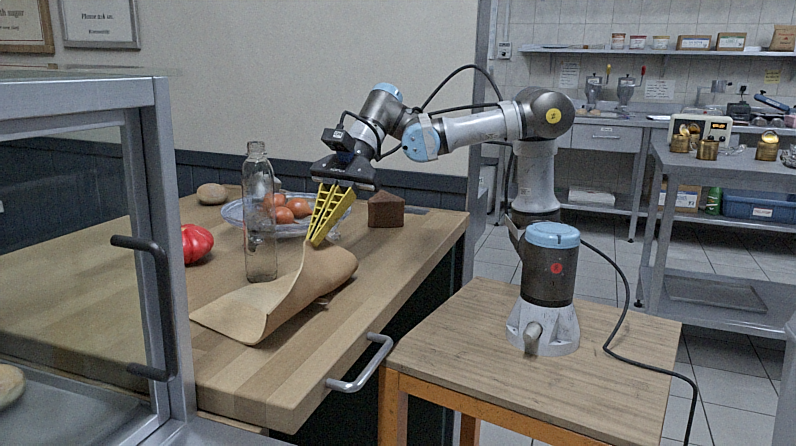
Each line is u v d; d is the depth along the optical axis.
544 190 1.007
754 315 2.409
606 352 0.945
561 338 0.937
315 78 1.457
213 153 1.626
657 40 4.112
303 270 0.769
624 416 0.776
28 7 1.735
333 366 0.697
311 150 1.516
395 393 0.917
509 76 4.742
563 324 0.930
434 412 1.536
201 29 1.543
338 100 1.450
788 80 4.052
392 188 1.460
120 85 0.493
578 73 4.541
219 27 1.521
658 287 2.392
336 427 1.675
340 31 1.400
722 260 3.777
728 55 4.145
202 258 1.039
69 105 0.448
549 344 0.923
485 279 1.247
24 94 0.412
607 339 0.943
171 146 0.560
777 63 4.050
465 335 0.993
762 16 4.012
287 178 1.566
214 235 1.171
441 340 0.973
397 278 0.965
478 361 0.908
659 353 0.946
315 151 1.512
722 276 2.844
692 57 4.230
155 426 0.616
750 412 2.133
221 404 0.643
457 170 1.383
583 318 1.068
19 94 0.409
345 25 1.391
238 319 0.787
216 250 1.083
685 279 2.775
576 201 4.245
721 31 4.123
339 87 1.439
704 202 4.351
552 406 0.795
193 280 0.938
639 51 4.109
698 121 2.604
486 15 1.338
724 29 4.113
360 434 1.649
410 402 1.557
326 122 1.478
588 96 4.366
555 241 0.894
